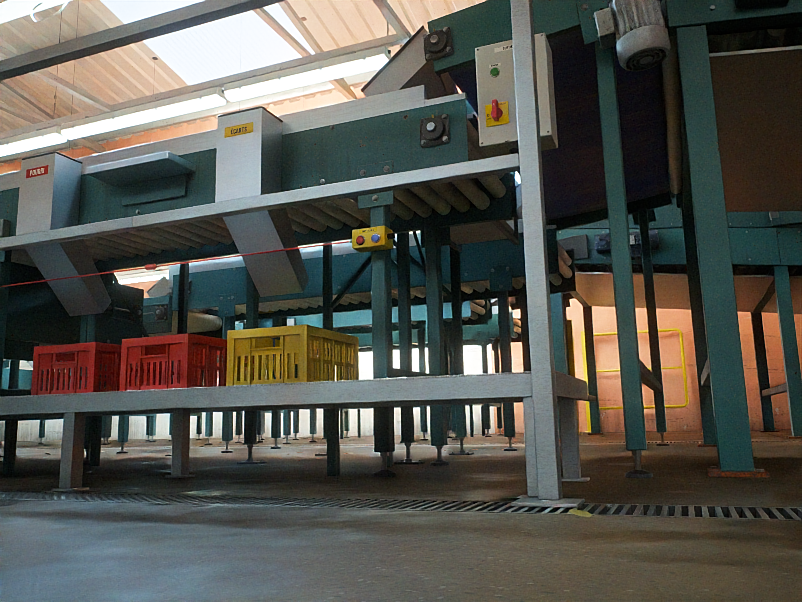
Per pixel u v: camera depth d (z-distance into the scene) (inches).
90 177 103.41
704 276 74.09
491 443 183.32
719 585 25.44
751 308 231.85
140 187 98.64
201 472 94.52
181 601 24.92
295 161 90.03
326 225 110.60
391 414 80.92
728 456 70.61
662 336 293.46
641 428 71.00
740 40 81.34
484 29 84.43
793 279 179.55
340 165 87.37
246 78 161.76
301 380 86.53
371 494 60.46
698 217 75.23
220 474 89.76
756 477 68.14
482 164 57.30
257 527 42.52
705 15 77.88
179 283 157.03
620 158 76.07
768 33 79.63
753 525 38.92
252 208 65.42
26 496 66.15
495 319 260.23
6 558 34.12
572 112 106.68
